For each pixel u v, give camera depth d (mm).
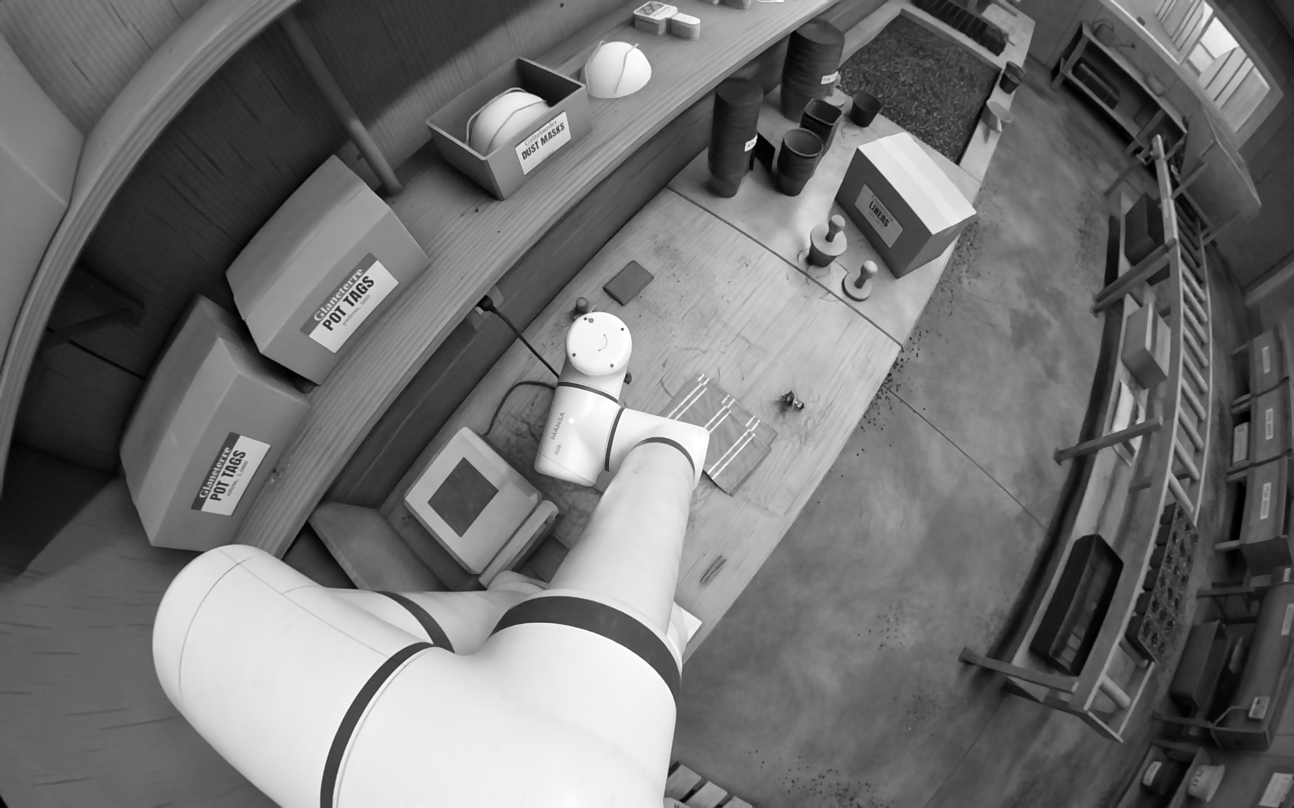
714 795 1420
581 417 690
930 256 1114
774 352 1103
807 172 1118
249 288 388
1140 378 1576
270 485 438
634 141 555
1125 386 1563
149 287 315
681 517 463
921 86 1479
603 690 196
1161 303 2072
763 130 1314
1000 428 1883
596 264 1184
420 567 940
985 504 1788
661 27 613
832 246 1088
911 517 1795
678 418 1060
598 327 686
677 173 1316
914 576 1722
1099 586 1272
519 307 1058
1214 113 1378
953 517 1782
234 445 370
